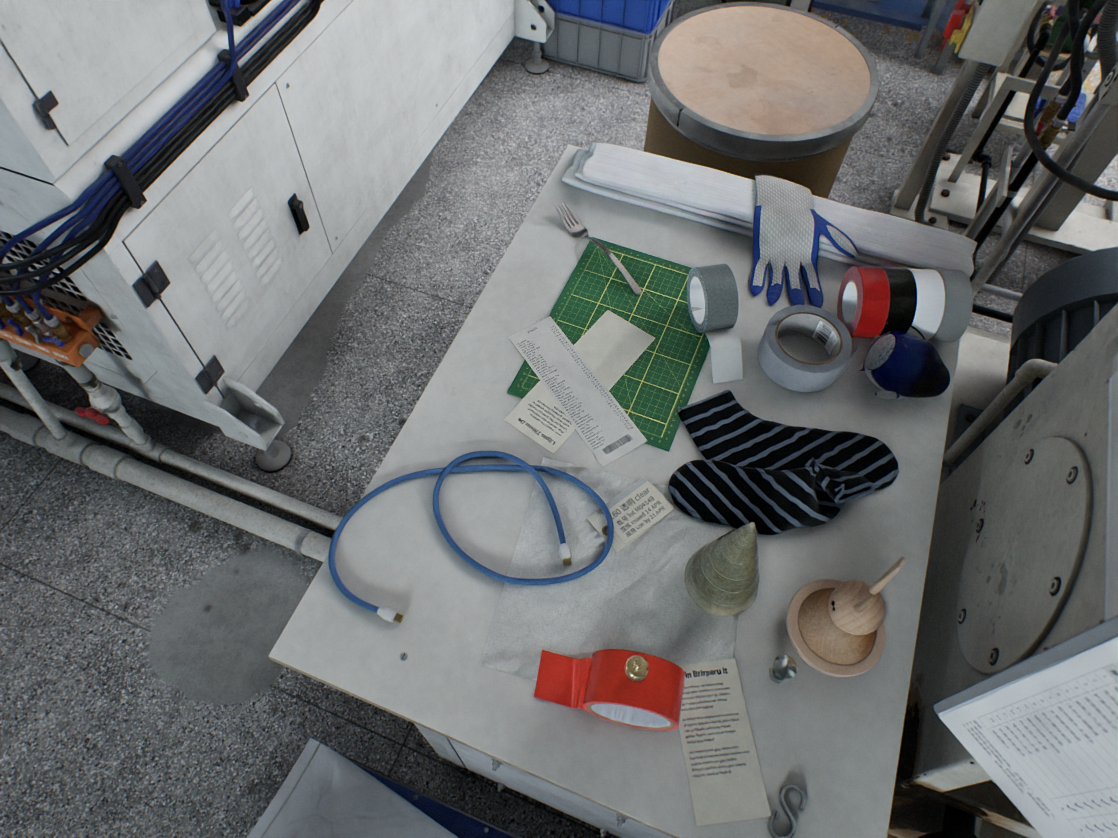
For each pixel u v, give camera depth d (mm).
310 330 1954
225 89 1306
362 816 1206
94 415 1528
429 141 2112
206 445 1775
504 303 1079
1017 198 2001
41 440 1724
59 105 1039
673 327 1056
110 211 1167
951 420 1666
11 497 1701
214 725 1456
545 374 1011
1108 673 522
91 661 1516
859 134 2377
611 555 882
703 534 897
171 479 1670
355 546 886
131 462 1692
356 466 1750
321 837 1190
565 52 2520
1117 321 743
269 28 1359
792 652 826
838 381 1014
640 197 1176
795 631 792
